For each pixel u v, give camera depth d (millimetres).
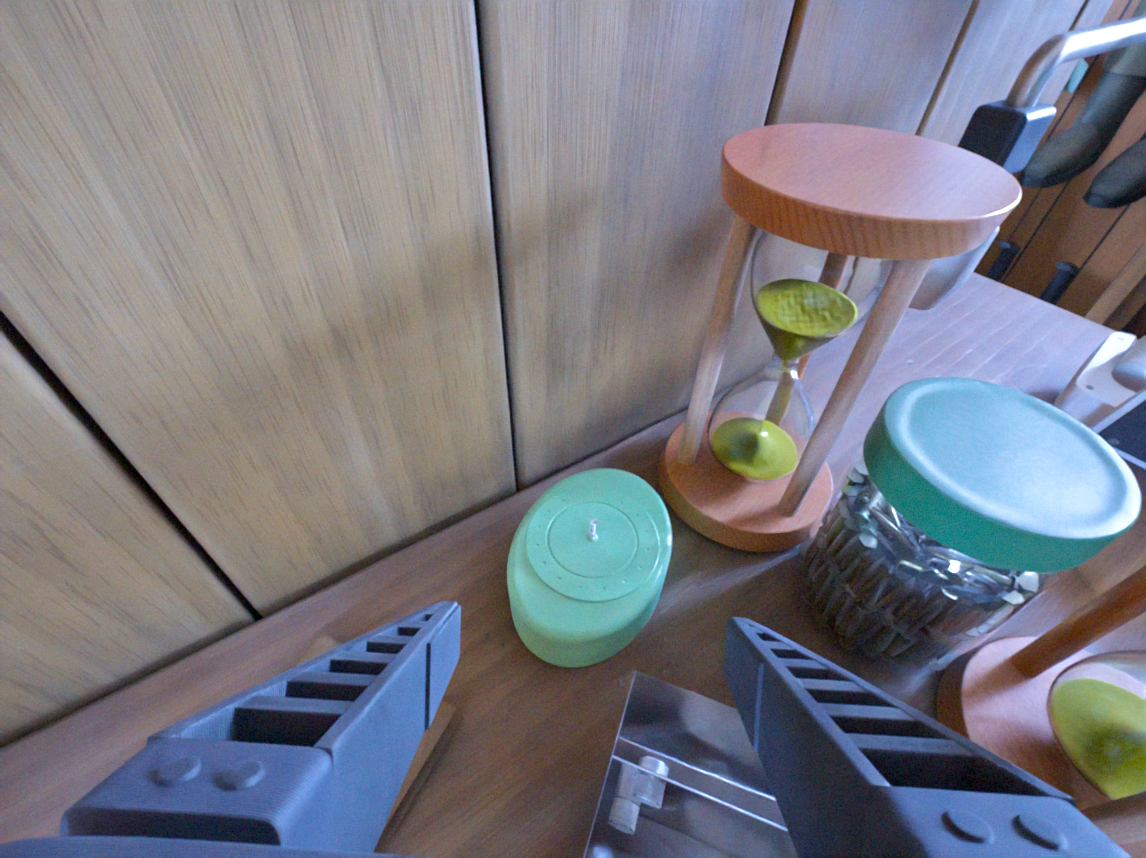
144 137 122
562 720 200
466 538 257
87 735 193
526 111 168
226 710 81
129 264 134
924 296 300
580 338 246
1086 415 305
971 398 185
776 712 102
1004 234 1633
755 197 158
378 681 92
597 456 297
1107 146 1380
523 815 179
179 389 159
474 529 260
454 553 251
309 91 134
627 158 201
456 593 236
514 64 158
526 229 194
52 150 115
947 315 409
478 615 229
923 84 277
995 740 184
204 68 120
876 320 176
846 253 151
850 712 89
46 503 156
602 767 189
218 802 62
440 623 123
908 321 402
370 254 167
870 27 231
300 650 217
